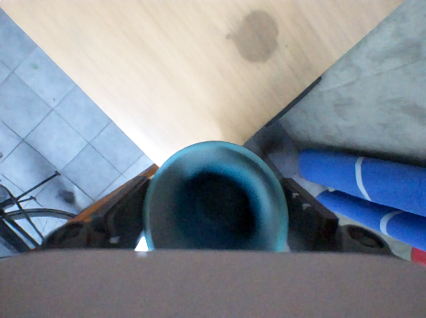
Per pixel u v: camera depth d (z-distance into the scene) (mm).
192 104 217
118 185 1119
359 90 482
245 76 215
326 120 698
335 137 730
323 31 211
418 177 395
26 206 1100
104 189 1117
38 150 1038
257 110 225
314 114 735
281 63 215
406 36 324
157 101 213
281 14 204
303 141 1014
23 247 744
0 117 986
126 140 1065
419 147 458
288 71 218
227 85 216
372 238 53
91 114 1020
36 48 932
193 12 197
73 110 1008
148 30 197
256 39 208
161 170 89
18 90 966
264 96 222
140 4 191
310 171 713
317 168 678
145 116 215
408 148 486
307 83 223
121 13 192
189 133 224
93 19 191
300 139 1028
